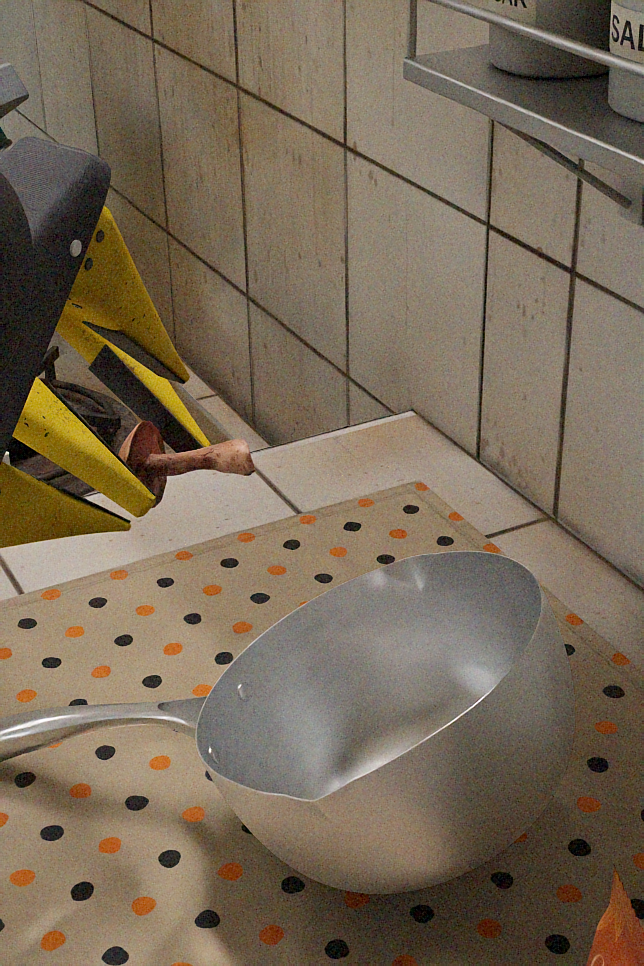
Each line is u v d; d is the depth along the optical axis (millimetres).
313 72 1170
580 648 880
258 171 1313
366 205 1145
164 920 700
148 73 1494
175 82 1435
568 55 739
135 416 1286
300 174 1237
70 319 655
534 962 675
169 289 1601
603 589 935
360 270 1182
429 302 1095
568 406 964
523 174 944
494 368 1035
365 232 1158
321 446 1105
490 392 1048
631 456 915
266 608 921
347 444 1107
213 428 1265
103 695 848
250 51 1265
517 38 745
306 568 959
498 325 1016
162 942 689
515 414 1026
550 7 728
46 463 1211
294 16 1175
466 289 1042
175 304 1593
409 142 1062
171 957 681
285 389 1382
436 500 1031
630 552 942
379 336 1181
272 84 1242
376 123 1099
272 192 1297
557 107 707
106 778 787
